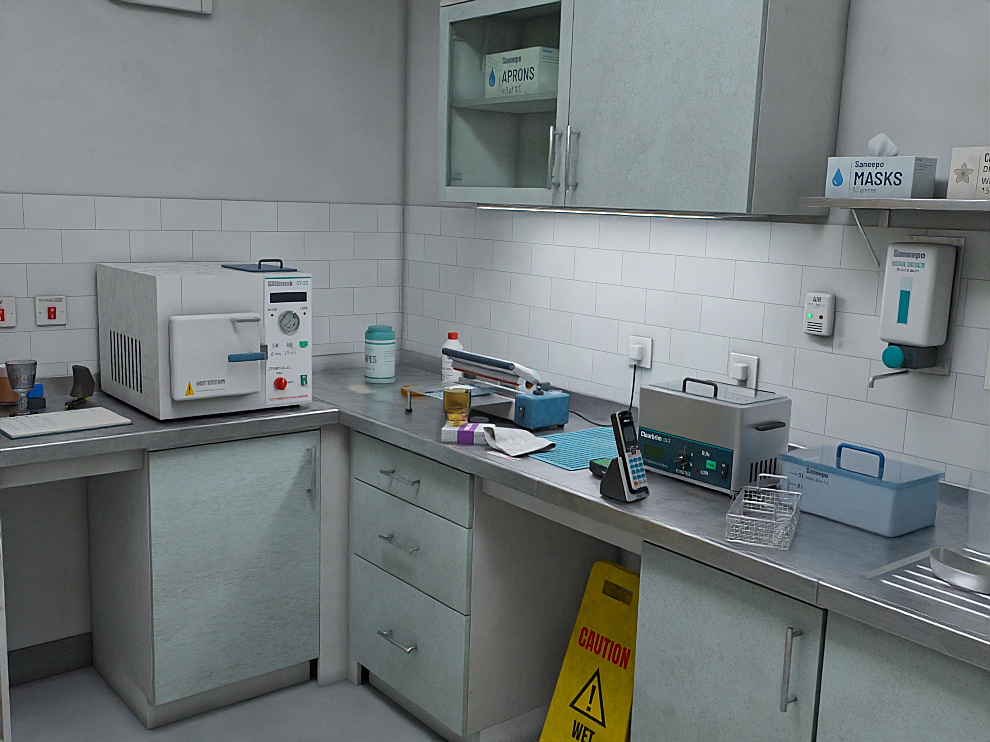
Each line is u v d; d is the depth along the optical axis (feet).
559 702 8.652
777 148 7.207
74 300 10.000
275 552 9.800
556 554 9.275
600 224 9.638
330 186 11.591
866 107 7.432
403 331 12.477
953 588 5.748
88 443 8.380
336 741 9.381
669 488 7.470
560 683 8.682
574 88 8.343
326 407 9.893
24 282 9.689
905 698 5.504
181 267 9.788
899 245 6.966
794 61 7.167
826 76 7.430
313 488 9.805
